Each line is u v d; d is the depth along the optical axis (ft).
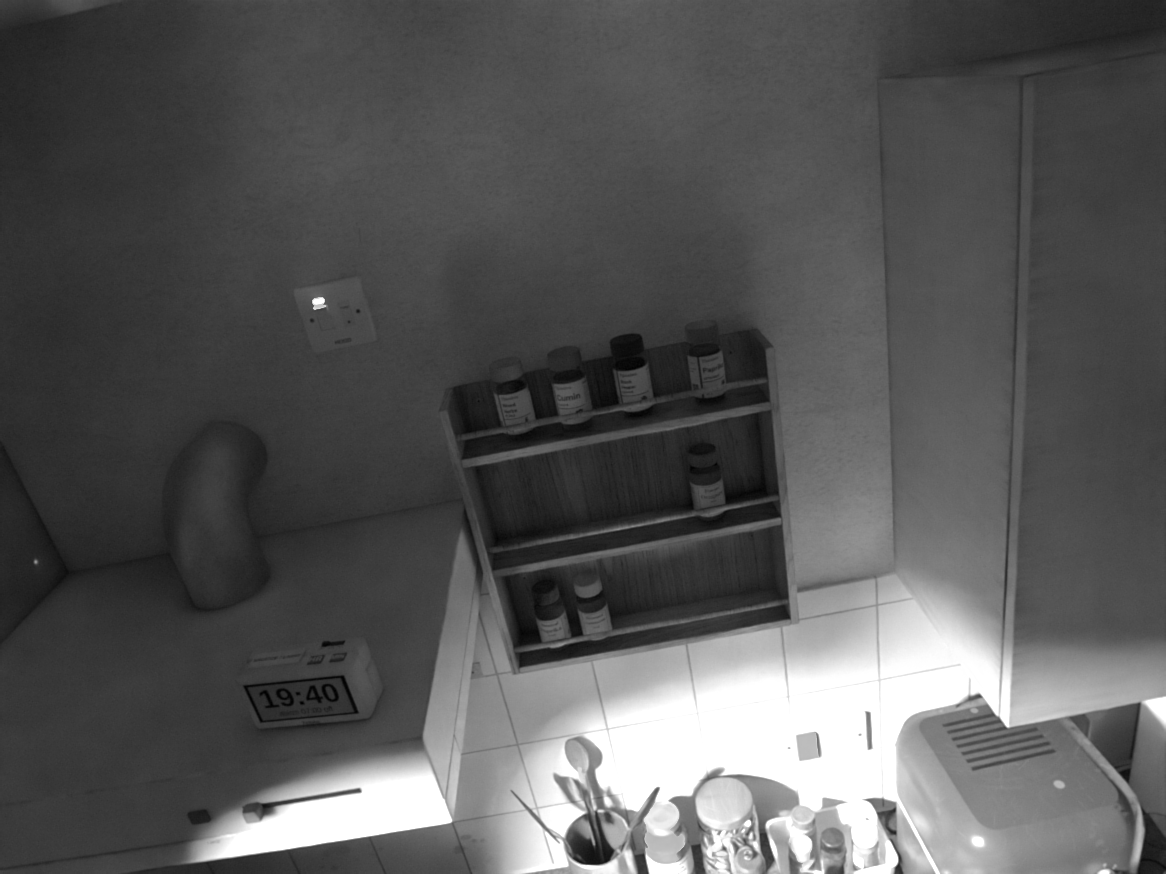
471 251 3.250
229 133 3.028
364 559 3.338
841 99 3.074
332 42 2.919
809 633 4.071
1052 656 2.847
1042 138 2.122
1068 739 3.604
